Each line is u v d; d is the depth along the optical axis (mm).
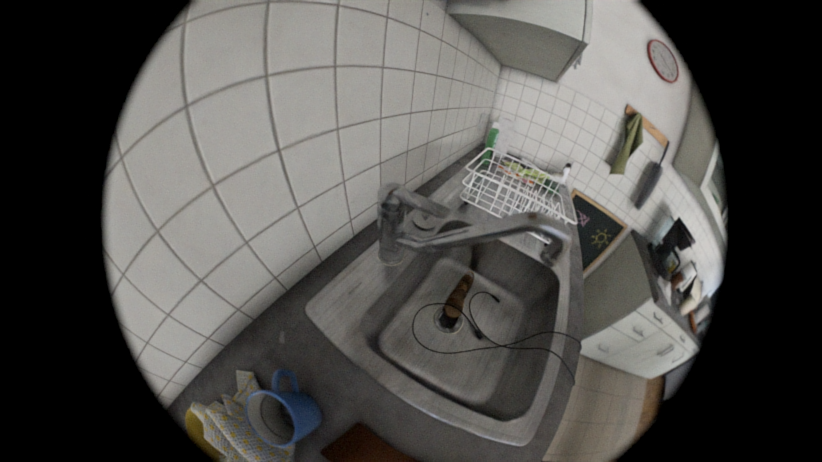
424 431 150
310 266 332
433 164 616
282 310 263
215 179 123
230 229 161
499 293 530
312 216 289
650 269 385
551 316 315
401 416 168
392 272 361
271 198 206
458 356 385
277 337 224
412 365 362
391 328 430
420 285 531
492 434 134
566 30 143
